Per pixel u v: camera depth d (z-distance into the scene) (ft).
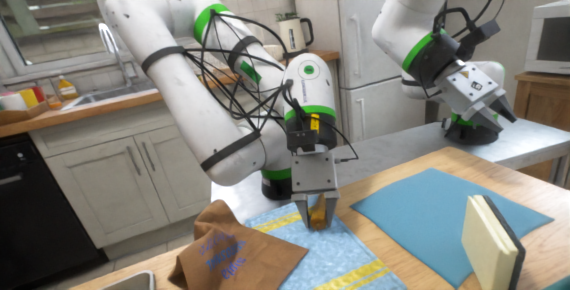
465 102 1.745
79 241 5.066
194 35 2.551
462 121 3.134
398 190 2.019
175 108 2.162
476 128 3.075
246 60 2.384
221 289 1.494
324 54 5.461
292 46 5.699
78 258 5.161
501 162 2.794
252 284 1.466
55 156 4.523
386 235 1.661
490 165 2.124
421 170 2.215
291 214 1.961
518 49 5.300
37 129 4.318
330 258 1.556
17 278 4.898
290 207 2.036
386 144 3.483
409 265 1.450
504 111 1.764
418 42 1.846
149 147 4.995
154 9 2.221
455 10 1.645
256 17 6.665
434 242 1.549
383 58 5.746
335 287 1.389
